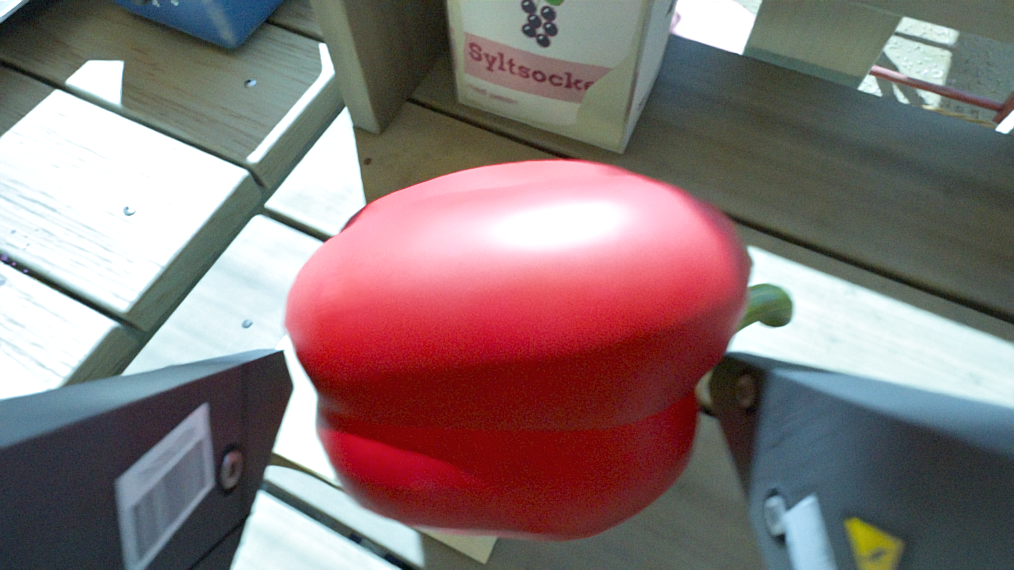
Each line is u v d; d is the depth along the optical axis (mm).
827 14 357
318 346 110
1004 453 55
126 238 323
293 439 265
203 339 295
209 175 342
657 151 343
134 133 357
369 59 313
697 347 97
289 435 266
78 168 346
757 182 332
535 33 295
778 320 144
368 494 113
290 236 322
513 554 248
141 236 324
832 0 349
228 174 342
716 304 96
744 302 101
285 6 407
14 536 57
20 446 57
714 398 128
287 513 257
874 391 83
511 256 97
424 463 108
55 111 367
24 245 323
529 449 103
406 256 103
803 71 391
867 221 318
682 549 247
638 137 348
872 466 74
